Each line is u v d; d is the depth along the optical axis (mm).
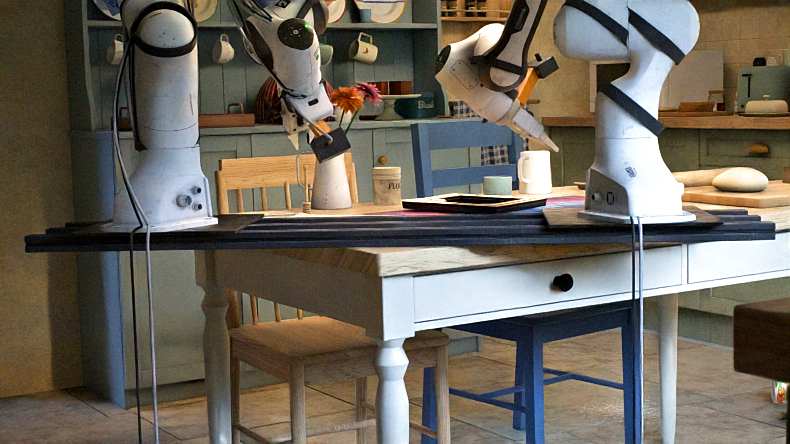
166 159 2235
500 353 4896
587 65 5689
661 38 2148
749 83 4800
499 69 2491
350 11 4982
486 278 2248
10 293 4362
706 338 4956
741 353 722
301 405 2801
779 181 3091
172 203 2203
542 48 5542
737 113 4870
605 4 2172
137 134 2248
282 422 3957
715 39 5462
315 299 2363
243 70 4752
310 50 2338
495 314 2268
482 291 2245
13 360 4385
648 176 2137
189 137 2256
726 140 4710
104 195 4162
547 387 4322
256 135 4316
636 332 3431
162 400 4239
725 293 4775
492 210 2638
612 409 4006
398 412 2147
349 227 2270
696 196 2814
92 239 2192
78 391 4441
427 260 2130
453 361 4776
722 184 2805
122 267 4093
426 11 5050
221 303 2775
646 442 3627
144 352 4165
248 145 4302
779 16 5155
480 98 2617
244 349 3065
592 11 2168
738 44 5353
